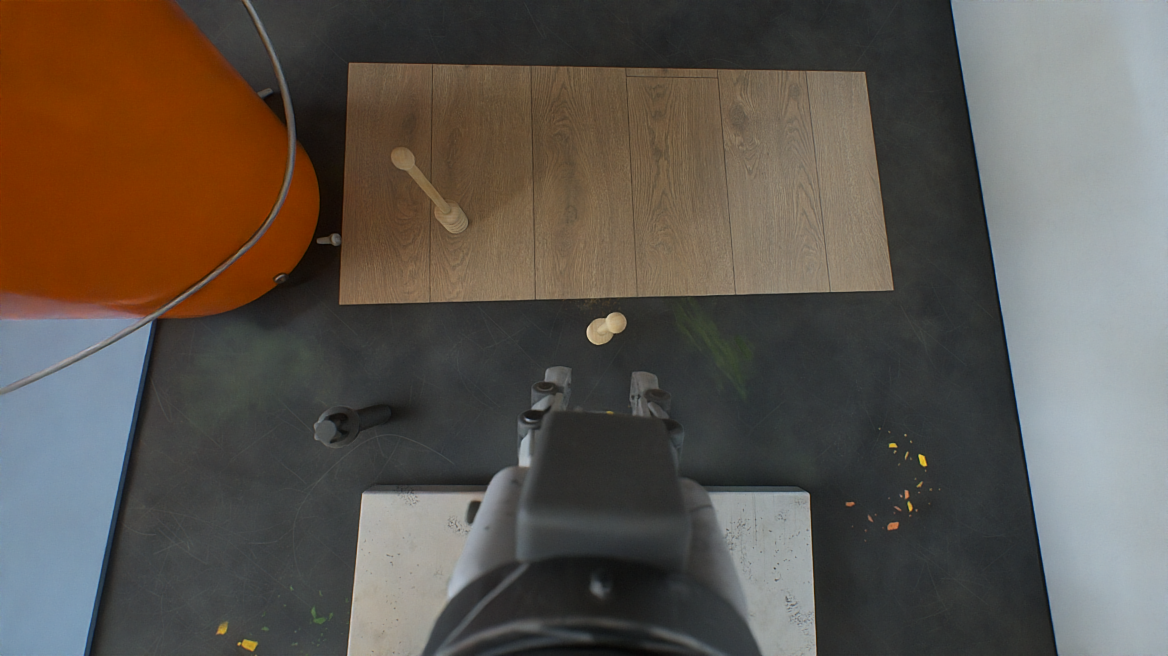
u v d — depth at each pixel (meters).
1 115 0.122
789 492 0.298
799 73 0.359
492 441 0.304
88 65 0.139
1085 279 0.289
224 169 0.208
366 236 0.314
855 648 0.304
